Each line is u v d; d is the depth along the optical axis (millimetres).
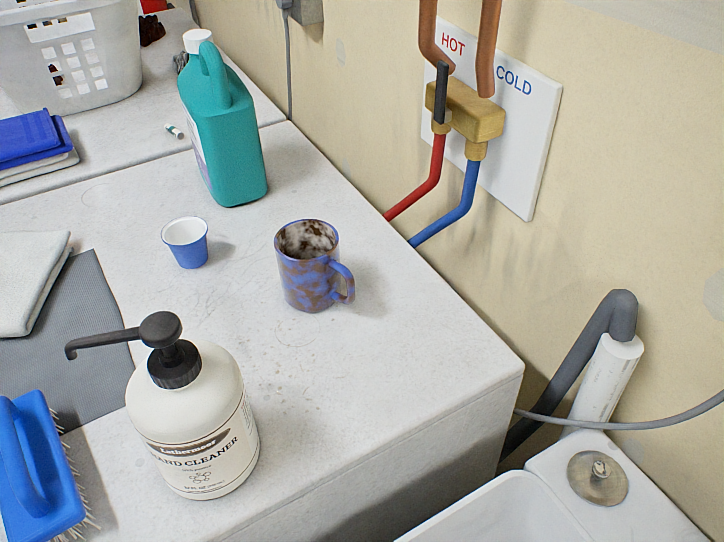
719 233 560
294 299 752
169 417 495
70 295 796
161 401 501
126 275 824
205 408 502
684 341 645
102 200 952
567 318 811
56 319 765
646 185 613
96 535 564
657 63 551
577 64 634
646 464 778
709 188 552
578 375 766
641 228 639
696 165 555
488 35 666
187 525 569
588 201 694
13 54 1024
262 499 586
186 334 743
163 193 962
